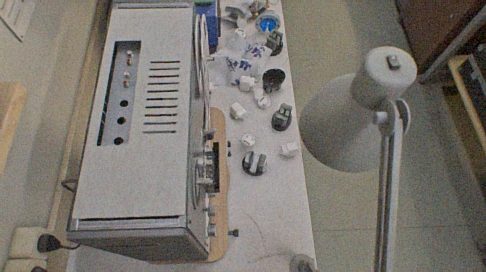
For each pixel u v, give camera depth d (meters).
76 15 0.965
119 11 0.607
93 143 0.483
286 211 0.905
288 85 1.099
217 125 0.986
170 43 0.573
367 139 0.404
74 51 0.945
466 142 1.910
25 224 0.698
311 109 0.457
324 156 0.454
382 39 2.265
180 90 0.529
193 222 0.498
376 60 0.351
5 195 0.639
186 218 0.435
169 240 0.460
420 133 1.932
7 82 0.364
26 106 0.714
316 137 0.447
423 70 2.094
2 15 0.639
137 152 0.477
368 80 0.352
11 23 0.665
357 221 1.689
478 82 1.681
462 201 1.747
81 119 0.936
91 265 0.832
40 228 0.674
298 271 0.828
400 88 0.343
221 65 1.093
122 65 0.580
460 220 1.701
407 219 1.698
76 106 0.931
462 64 1.793
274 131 1.018
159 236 0.425
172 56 0.560
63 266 0.813
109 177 0.459
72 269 0.827
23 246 0.647
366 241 1.644
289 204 0.914
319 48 2.218
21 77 0.700
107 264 0.834
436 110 2.007
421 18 2.026
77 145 0.907
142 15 0.603
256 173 0.932
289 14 2.359
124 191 0.450
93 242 0.449
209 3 1.047
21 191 0.688
